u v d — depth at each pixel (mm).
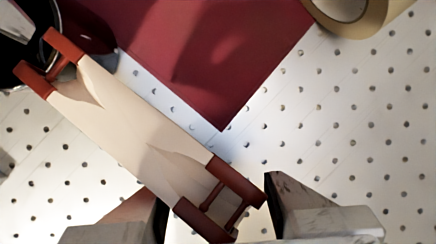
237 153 284
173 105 279
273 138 283
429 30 279
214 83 275
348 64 279
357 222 79
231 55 273
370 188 289
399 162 287
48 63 178
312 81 280
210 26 271
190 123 281
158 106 279
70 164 282
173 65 273
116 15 269
